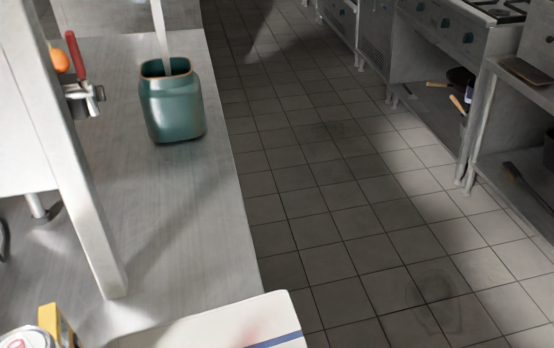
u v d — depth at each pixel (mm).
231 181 842
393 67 2832
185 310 611
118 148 922
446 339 1607
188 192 813
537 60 1786
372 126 2794
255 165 2434
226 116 2854
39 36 433
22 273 656
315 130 2740
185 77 882
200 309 613
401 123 2831
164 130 918
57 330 491
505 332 1636
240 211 775
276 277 1817
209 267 673
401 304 1725
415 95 2774
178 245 707
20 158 508
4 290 631
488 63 1874
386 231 2045
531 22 1786
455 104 2491
